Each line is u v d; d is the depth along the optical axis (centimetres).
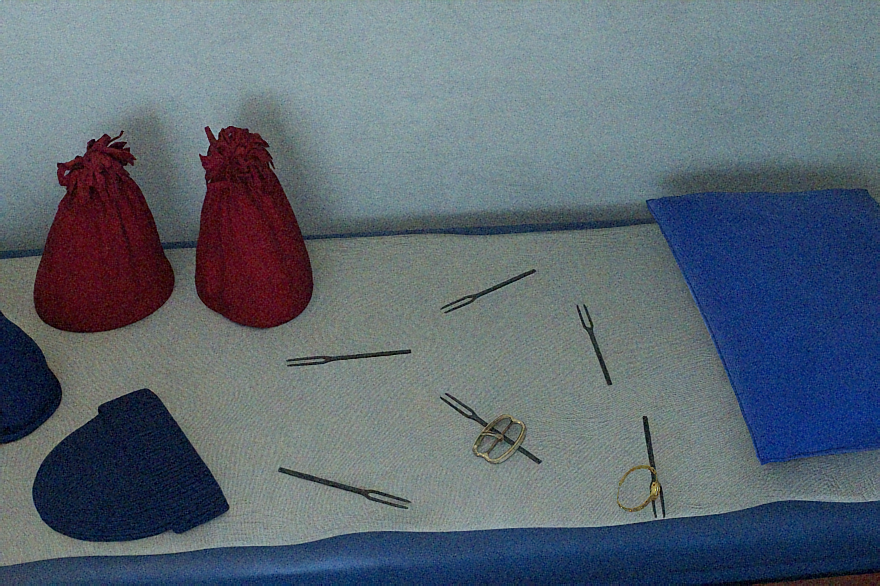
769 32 172.5
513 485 139.0
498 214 187.2
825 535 136.7
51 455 139.4
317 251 172.5
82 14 158.4
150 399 144.1
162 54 163.5
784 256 156.9
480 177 182.4
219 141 152.8
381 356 155.7
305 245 173.6
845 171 189.9
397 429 145.6
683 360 156.6
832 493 139.2
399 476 139.7
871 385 140.0
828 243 159.5
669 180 187.0
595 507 136.7
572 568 134.1
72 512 132.0
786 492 139.2
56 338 156.7
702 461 142.7
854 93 180.9
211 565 129.4
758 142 184.4
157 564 129.1
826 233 161.4
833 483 140.4
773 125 182.8
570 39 169.5
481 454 142.0
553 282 168.5
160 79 165.8
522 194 185.3
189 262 169.8
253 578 129.4
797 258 156.5
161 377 151.5
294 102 170.6
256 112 170.8
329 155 176.8
